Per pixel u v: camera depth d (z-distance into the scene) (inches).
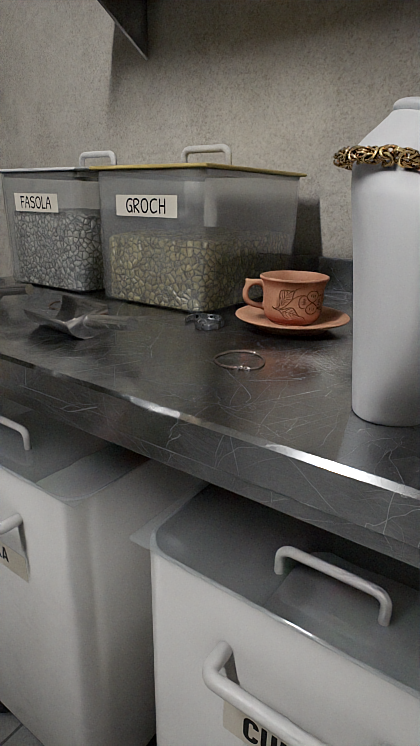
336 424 14.48
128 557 26.70
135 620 28.58
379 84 31.18
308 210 36.16
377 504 11.81
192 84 38.95
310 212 36.12
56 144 49.81
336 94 32.85
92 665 26.69
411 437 13.76
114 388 16.92
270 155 36.74
